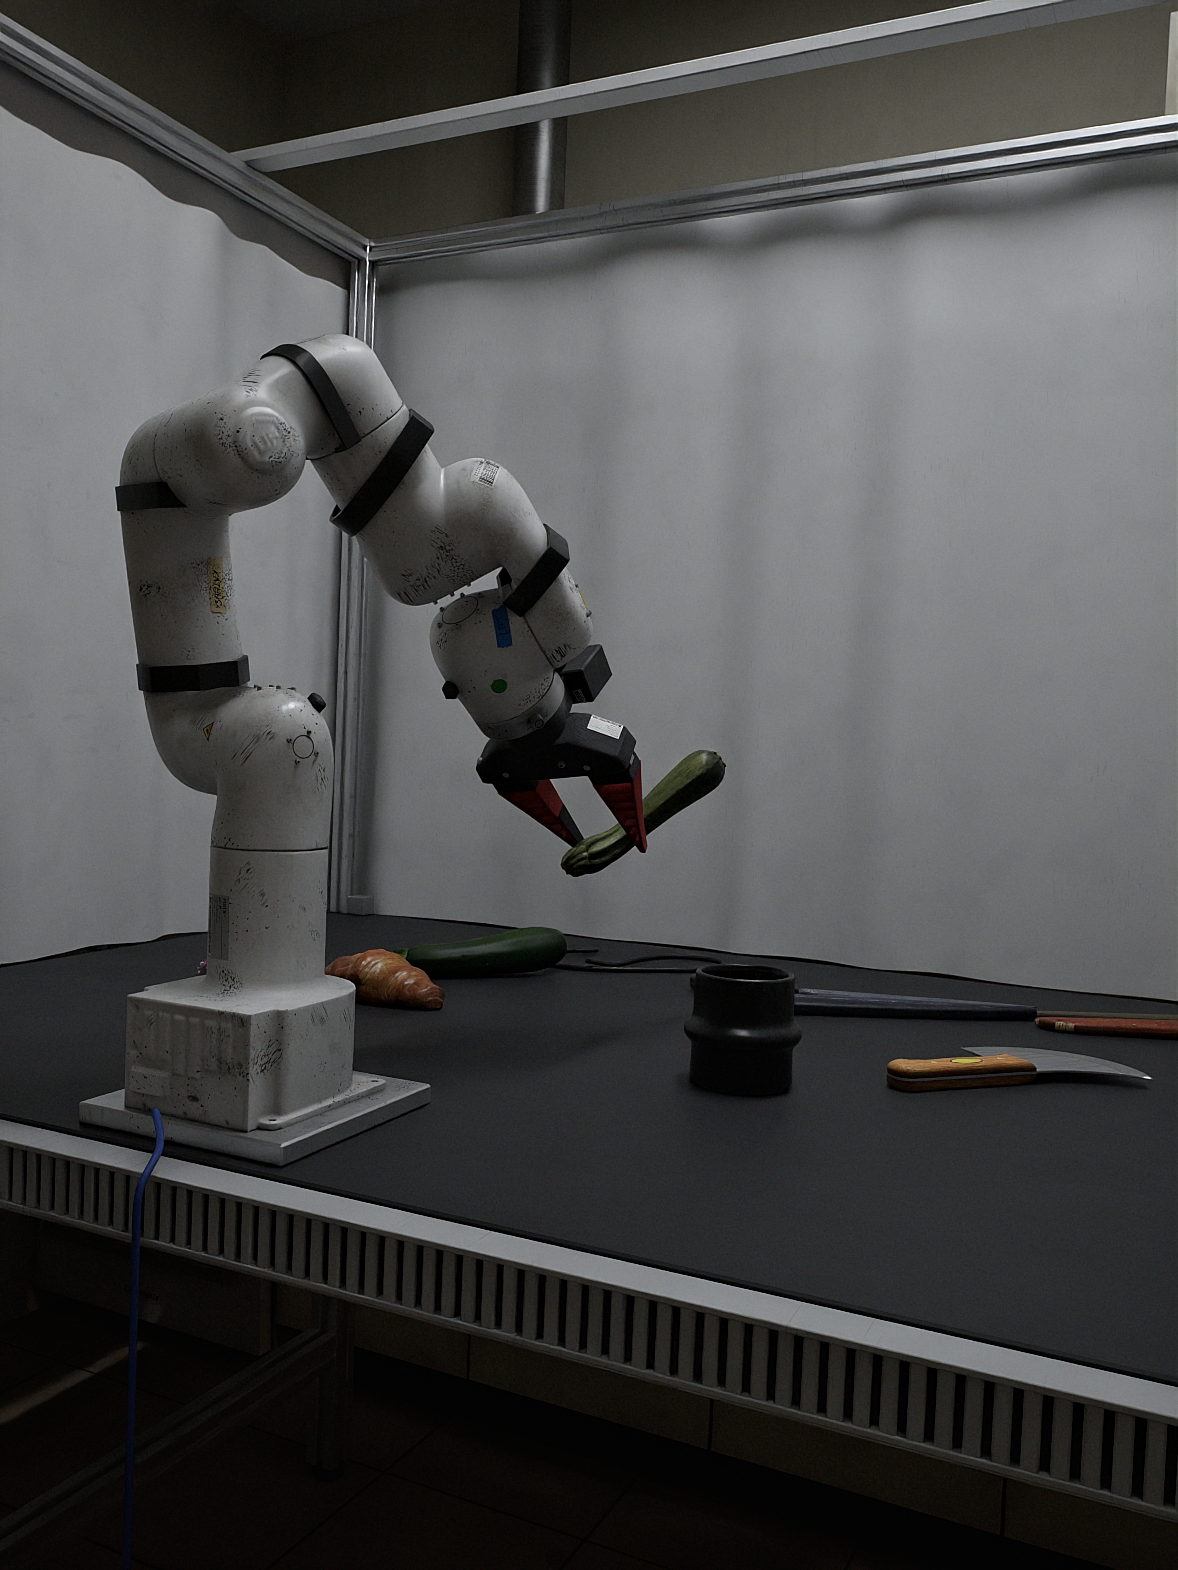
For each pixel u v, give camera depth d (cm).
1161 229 147.9
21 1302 242.0
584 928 180.5
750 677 170.1
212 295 166.6
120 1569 171.2
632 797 110.8
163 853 166.2
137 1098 86.9
